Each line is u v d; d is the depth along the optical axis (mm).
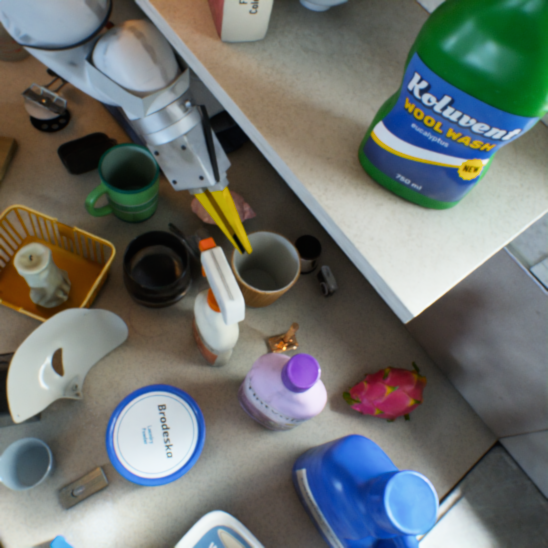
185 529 664
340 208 394
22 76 920
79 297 764
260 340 792
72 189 842
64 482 661
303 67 451
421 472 753
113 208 802
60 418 692
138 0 465
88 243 807
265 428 737
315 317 826
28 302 746
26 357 625
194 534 580
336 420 762
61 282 716
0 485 646
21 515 637
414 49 314
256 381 599
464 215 414
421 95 324
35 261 654
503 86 291
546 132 475
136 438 604
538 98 292
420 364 826
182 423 621
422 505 478
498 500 758
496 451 788
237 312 567
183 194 878
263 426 738
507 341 662
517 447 764
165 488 680
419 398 736
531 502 766
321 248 884
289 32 467
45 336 634
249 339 790
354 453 558
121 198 754
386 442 762
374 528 511
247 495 695
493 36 276
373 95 453
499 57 282
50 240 773
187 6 456
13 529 629
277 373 578
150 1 450
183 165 590
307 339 808
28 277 658
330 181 403
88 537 640
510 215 423
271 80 437
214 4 438
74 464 672
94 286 694
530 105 297
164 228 843
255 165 933
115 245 814
